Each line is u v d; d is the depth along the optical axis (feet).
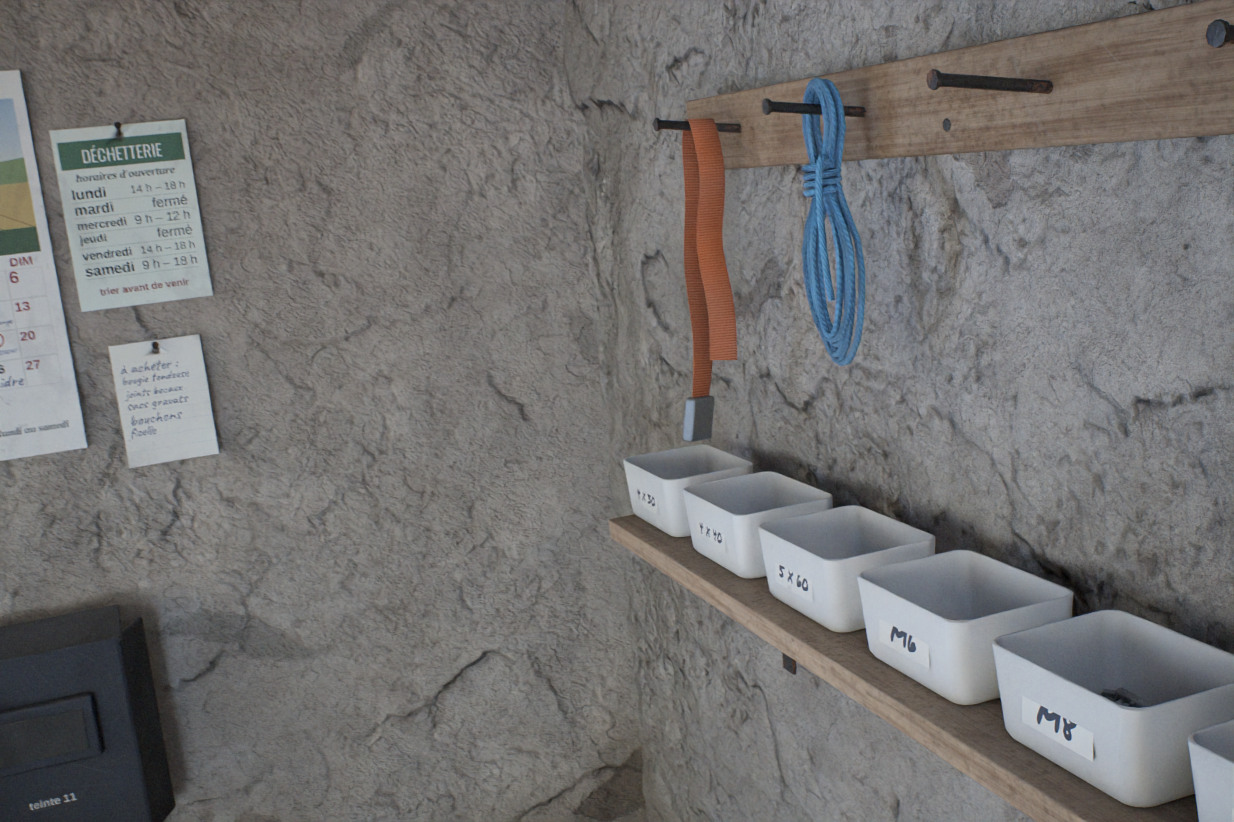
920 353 3.474
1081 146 2.807
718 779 5.374
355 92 5.418
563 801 6.178
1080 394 2.916
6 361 5.070
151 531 5.385
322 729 5.753
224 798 5.645
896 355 3.589
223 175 5.289
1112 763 2.287
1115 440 2.860
